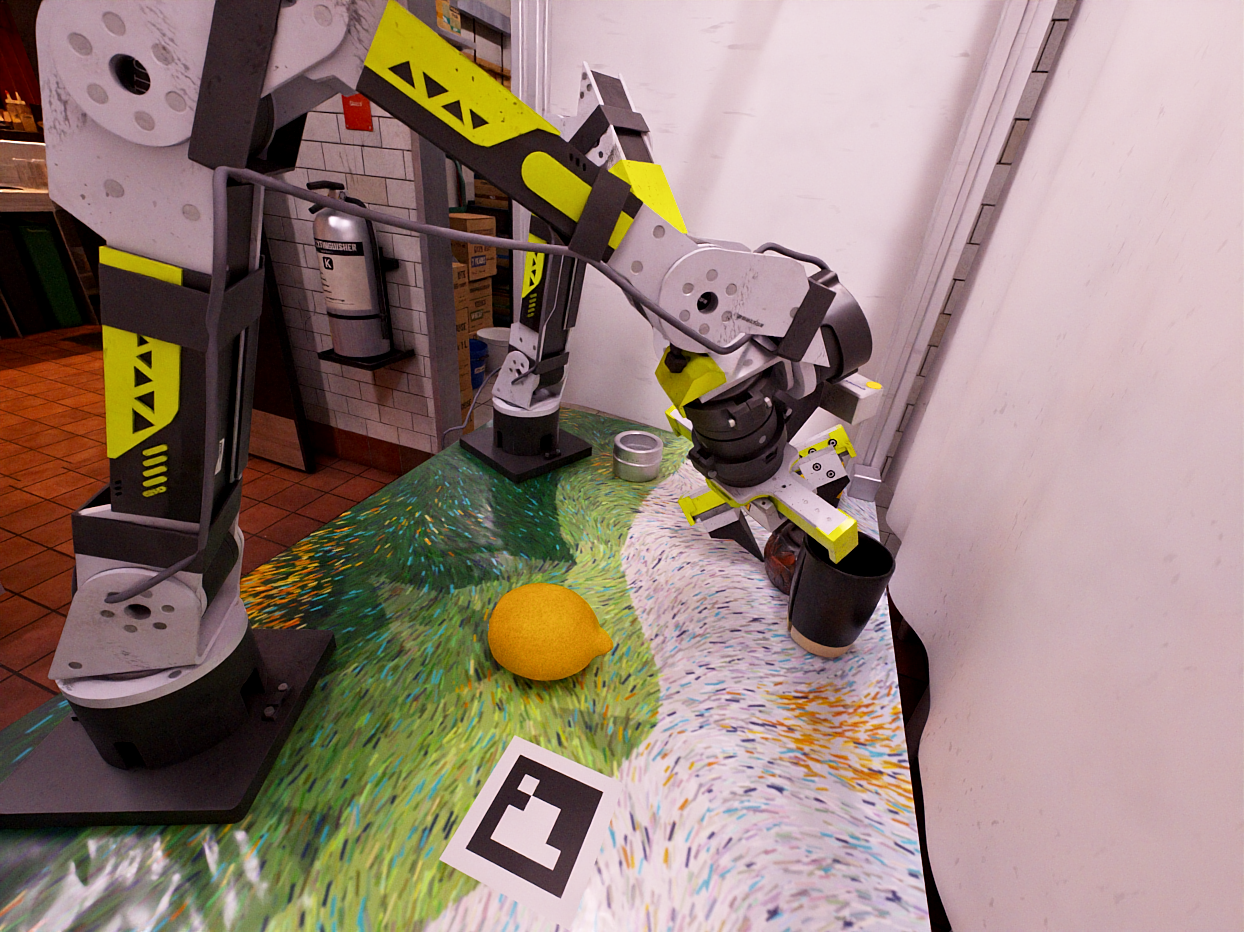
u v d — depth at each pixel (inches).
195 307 8.95
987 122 22.43
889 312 28.28
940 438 23.81
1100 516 10.49
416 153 61.18
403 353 71.92
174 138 7.98
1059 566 11.37
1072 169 15.75
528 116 8.76
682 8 25.89
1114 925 8.37
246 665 14.25
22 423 90.49
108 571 11.13
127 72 7.85
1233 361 8.38
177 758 13.32
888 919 12.29
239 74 7.70
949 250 24.45
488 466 28.98
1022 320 16.74
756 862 13.07
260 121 9.28
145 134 7.89
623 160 19.70
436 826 13.15
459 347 82.88
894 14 23.52
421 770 14.31
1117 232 13.73
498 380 28.33
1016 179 21.12
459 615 19.29
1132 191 13.48
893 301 28.00
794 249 28.88
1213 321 8.99
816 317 11.70
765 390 12.55
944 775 13.95
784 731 16.28
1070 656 10.27
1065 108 18.86
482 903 11.88
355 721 15.38
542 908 11.88
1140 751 8.59
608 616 19.88
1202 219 9.86
